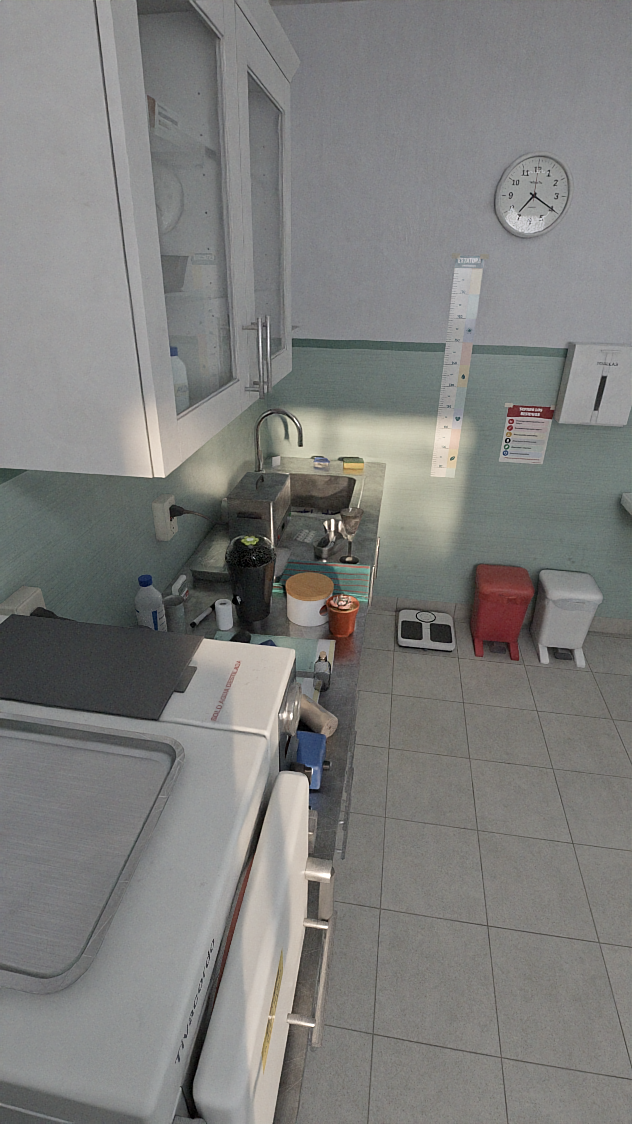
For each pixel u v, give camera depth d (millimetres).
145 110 659
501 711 2477
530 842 1903
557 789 2101
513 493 2743
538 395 2505
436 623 2986
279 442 2818
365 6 1957
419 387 2577
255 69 1065
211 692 683
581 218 2160
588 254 2214
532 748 2284
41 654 735
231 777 569
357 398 2648
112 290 704
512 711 2477
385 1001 1475
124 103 611
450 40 1965
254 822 583
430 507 2851
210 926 443
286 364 1603
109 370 756
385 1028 1419
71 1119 366
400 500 2859
